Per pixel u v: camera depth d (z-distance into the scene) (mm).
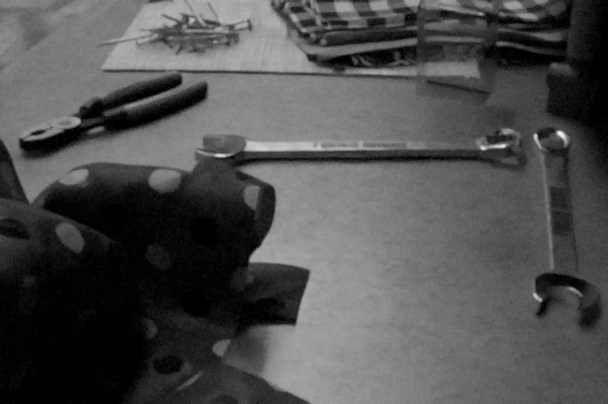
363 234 546
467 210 578
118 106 718
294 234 544
